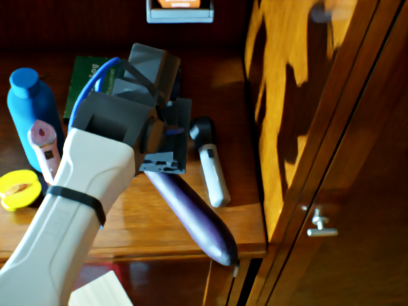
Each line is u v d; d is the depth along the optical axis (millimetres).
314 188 840
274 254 1041
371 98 666
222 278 1126
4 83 1137
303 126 740
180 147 771
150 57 633
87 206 521
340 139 739
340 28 584
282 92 856
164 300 1230
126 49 1201
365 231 998
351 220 956
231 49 1219
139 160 598
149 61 633
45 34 1148
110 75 1143
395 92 659
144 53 633
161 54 633
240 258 993
